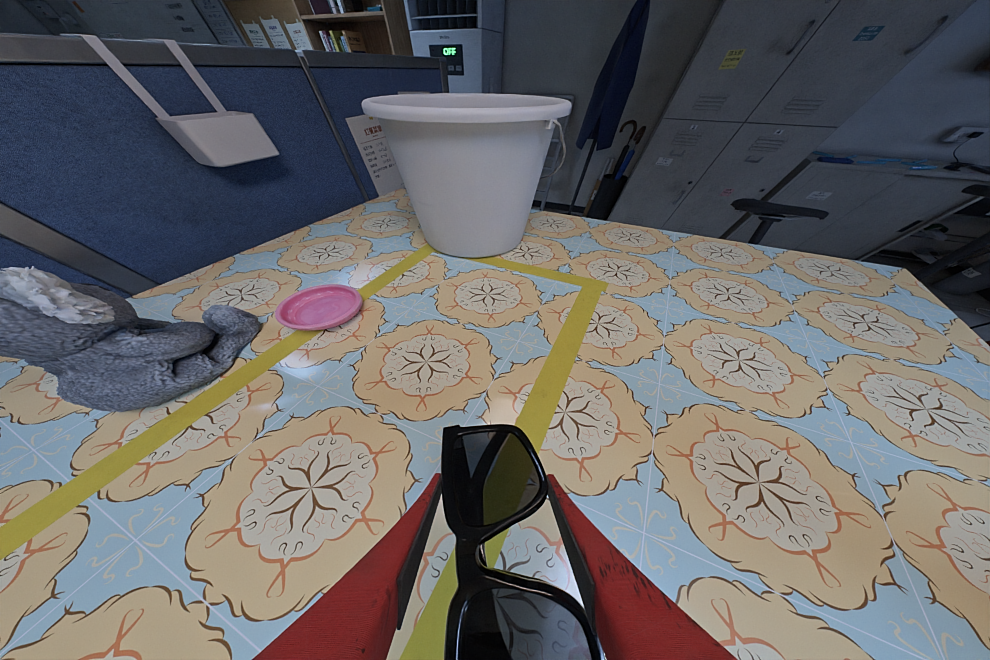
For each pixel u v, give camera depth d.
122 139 0.448
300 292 0.396
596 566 0.077
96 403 0.249
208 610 0.181
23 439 0.263
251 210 0.655
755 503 0.228
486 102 0.434
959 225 1.707
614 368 0.330
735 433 0.272
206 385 0.308
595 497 0.230
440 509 0.223
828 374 0.326
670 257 0.528
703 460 0.253
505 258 0.520
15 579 0.191
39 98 0.373
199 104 0.505
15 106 0.362
